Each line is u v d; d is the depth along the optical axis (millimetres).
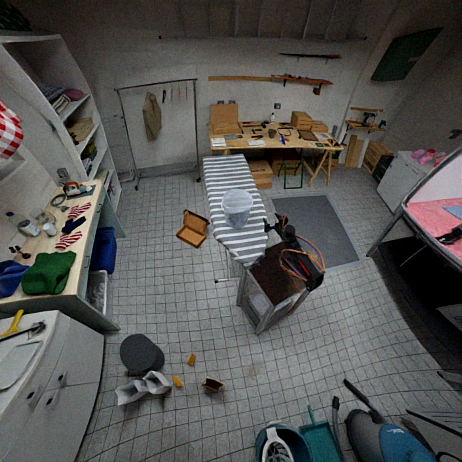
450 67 2612
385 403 1566
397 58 2333
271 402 1556
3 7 1389
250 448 1377
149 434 1408
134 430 1421
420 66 2662
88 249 1561
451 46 2604
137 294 2178
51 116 1416
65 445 1220
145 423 1442
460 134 2504
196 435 1408
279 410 1516
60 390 1158
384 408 1549
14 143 896
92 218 1644
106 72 2124
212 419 1470
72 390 1238
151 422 1446
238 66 2349
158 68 2205
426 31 2273
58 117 1433
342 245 2629
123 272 2326
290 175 3446
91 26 1879
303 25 2095
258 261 1537
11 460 992
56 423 1150
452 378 1648
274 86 2624
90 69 2084
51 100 1453
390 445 1173
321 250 2580
